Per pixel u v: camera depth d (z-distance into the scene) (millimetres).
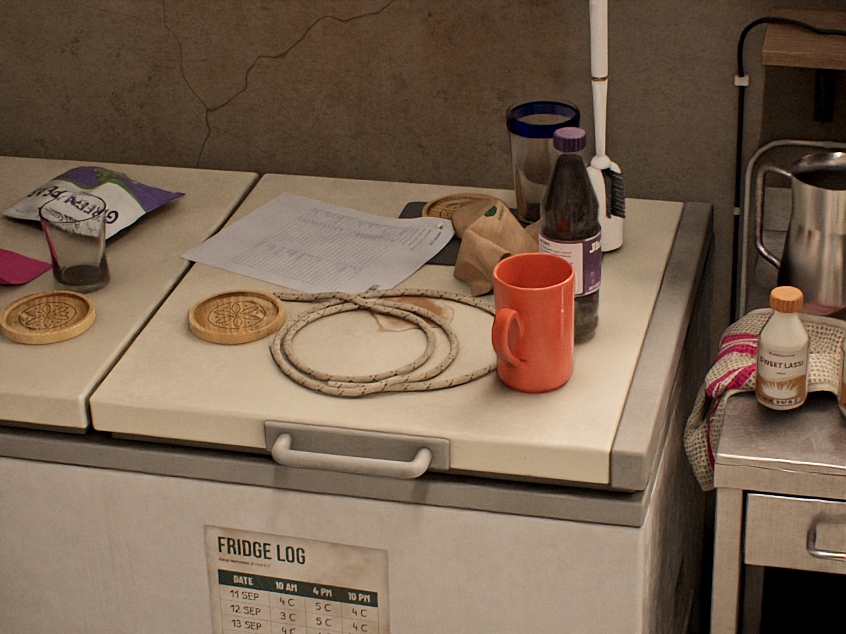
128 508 2080
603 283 2199
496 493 1944
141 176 2530
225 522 2054
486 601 2014
